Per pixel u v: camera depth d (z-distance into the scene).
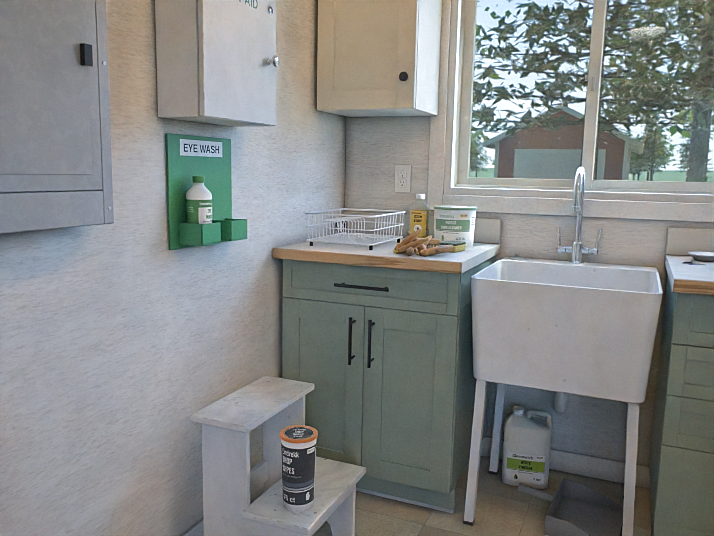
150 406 1.768
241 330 2.157
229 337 2.094
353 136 2.779
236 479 1.799
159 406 1.802
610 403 2.493
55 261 1.437
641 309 1.847
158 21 1.657
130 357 1.681
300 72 2.384
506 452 2.461
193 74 1.636
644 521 2.231
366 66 2.393
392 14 2.327
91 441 1.579
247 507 1.793
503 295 2.003
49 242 1.418
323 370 2.330
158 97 1.689
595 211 2.411
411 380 2.195
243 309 2.158
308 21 2.408
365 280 2.215
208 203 1.797
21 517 1.409
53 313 1.444
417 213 2.551
